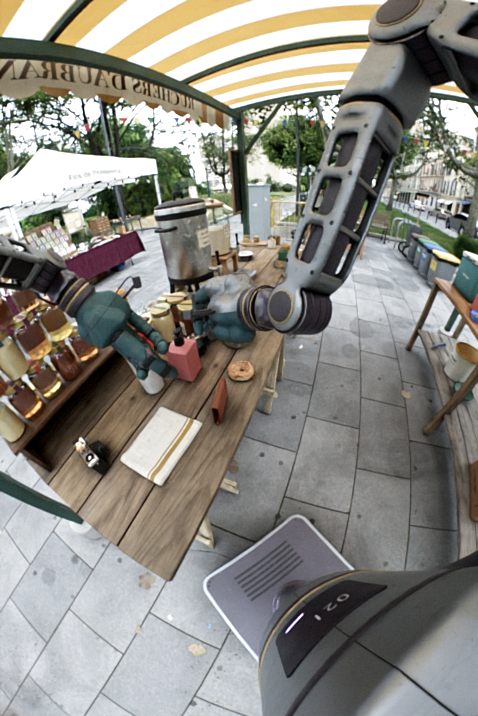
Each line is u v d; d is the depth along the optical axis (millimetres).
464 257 1134
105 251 3726
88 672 370
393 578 161
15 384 424
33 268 303
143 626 626
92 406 704
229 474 1273
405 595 104
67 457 557
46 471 517
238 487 1208
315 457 1295
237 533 1009
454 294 1196
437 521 824
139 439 598
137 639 567
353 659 67
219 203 1099
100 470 508
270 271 1444
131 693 326
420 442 1226
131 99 678
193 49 513
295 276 279
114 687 335
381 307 2551
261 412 1593
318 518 1017
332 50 504
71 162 2432
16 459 1322
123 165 2871
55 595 667
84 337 425
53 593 673
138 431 625
